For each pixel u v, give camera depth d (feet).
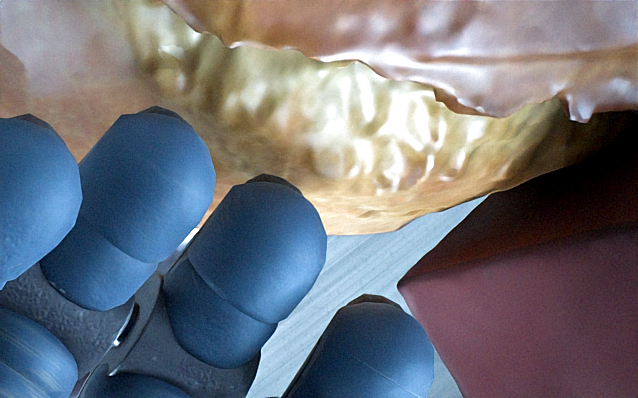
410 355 0.319
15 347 0.288
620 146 0.445
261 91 0.334
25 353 0.289
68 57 0.336
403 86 0.344
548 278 0.391
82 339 0.300
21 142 0.243
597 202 0.391
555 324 0.402
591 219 0.376
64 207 0.245
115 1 0.319
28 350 0.289
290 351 1.563
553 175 0.470
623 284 0.362
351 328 0.326
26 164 0.240
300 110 0.339
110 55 0.331
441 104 0.347
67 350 0.299
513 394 0.450
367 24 0.310
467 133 0.364
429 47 0.312
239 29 0.310
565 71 0.328
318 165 0.355
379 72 0.318
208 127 0.343
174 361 0.326
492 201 0.500
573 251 0.373
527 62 0.321
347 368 0.321
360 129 0.352
